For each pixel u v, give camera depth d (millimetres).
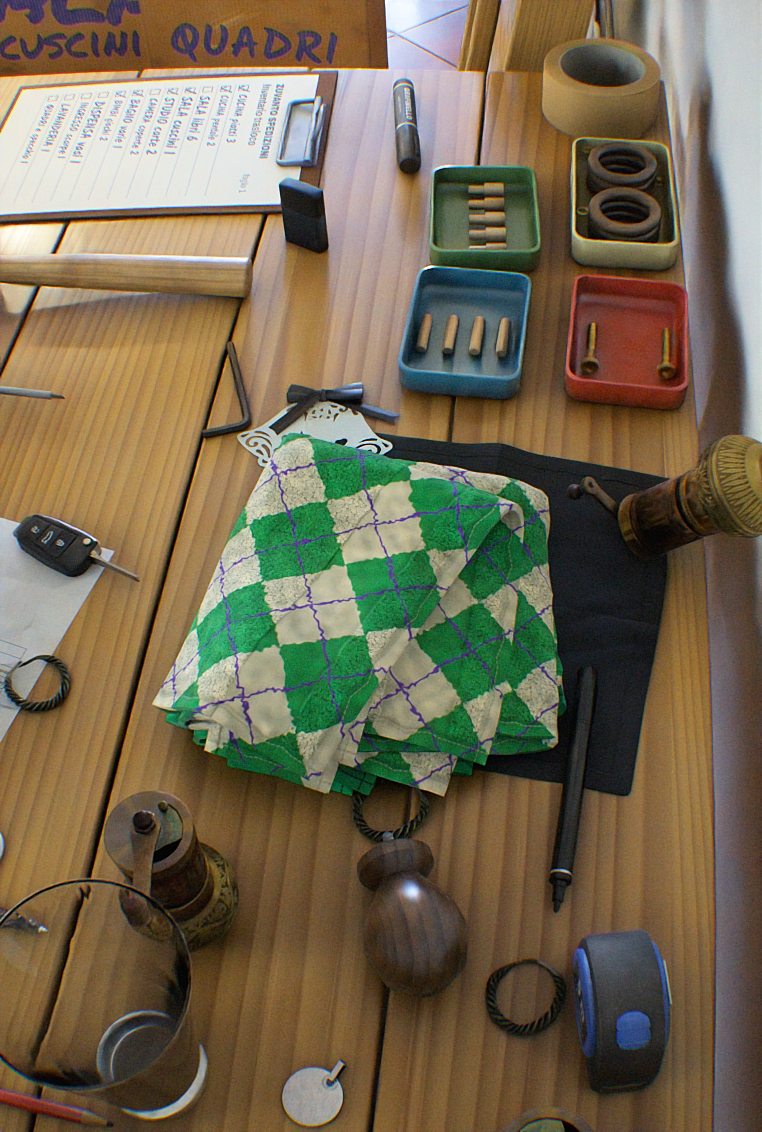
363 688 647
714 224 1010
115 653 744
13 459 845
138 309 931
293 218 944
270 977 619
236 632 664
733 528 683
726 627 872
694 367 1111
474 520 701
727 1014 731
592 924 626
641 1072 547
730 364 912
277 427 846
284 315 917
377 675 651
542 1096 573
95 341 912
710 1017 590
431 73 1116
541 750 680
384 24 2274
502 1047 590
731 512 676
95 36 2444
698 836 651
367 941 590
